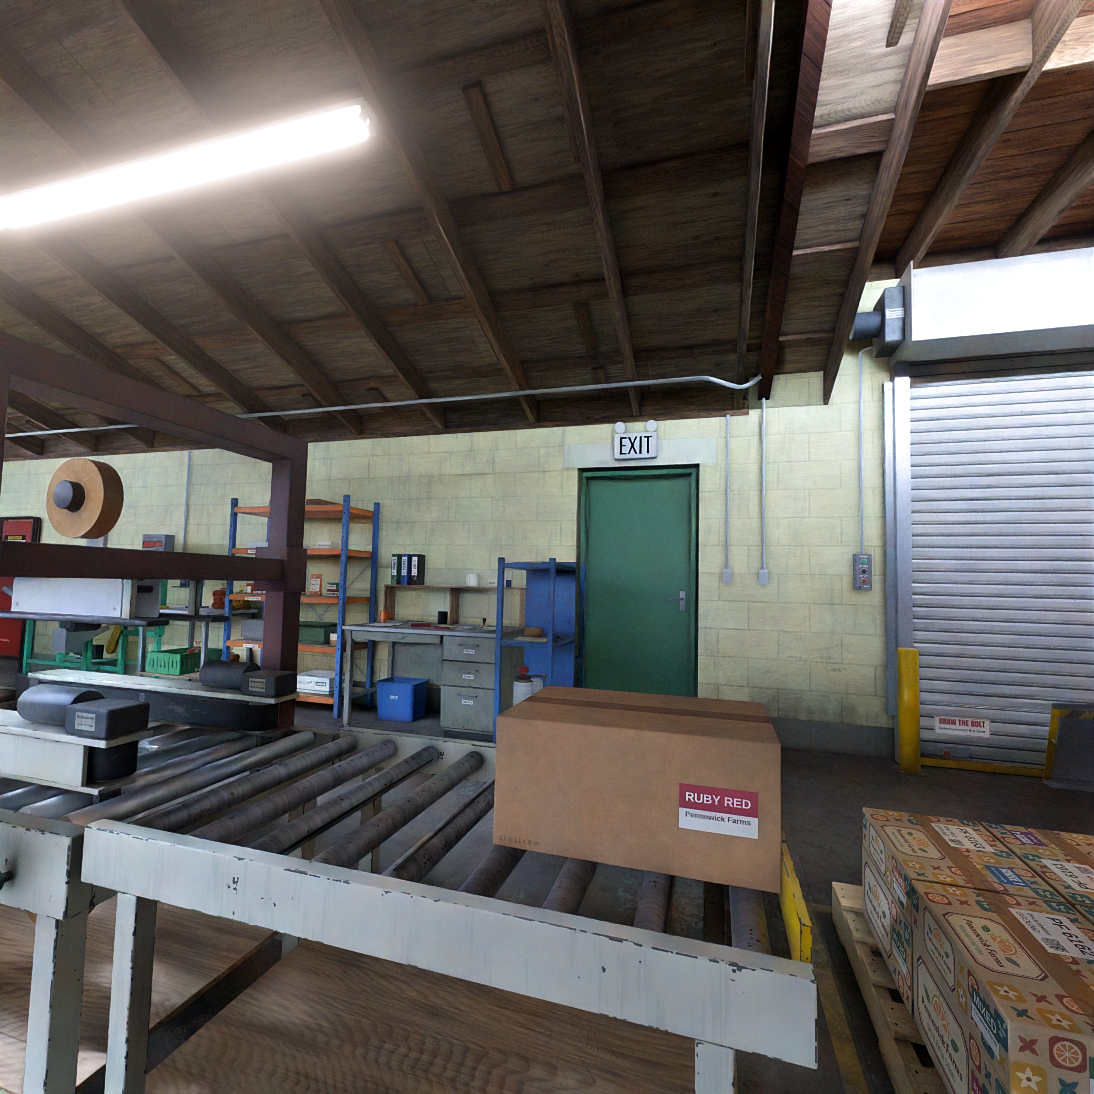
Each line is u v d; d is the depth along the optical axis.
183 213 3.316
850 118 2.453
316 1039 0.981
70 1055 0.913
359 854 0.864
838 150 2.542
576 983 0.629
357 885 0.719
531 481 4.522
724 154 2.615
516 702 2.976
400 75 2.463
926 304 3.357
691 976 0.594
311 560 5.107
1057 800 2.984
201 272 3.470
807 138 2.357
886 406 3.755
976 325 3.273
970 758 3.458
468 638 3.864
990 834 1.523
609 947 0.621
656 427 4.219
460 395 4.689
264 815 0.988
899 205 3.440
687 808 0.779
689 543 4.254
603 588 4.428
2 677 5.709
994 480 3.546
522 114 2.592
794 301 3.400
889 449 3.734
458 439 4.742
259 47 2.461
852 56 2.248
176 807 0.971
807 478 3.914
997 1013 0.892
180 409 1.277
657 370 4.119
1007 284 3.240
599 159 2.743
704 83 2.394
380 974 1.147
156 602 1.341
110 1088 0.818
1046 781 3.270
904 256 3.785
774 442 3.994
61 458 6.178
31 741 1.037
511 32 2.304
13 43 2.560
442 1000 1.080
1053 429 3.481
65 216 3.436
